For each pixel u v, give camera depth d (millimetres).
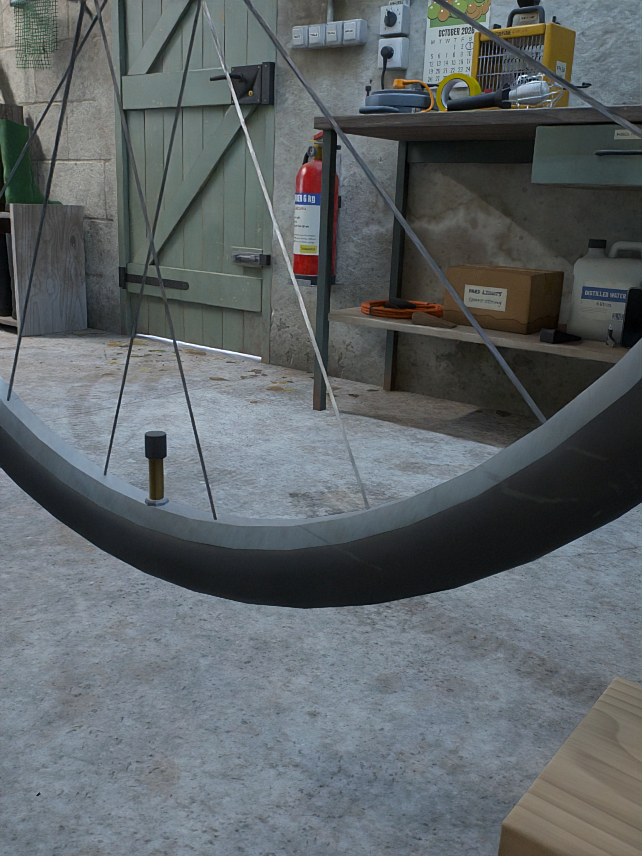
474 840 836
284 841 825
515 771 941
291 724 1009
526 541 293
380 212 2721
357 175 2748
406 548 325
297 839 829
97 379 2797
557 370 2446
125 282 3588
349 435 2251
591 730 537
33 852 800
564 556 1525
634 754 515
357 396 2691
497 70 2251
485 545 301
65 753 941
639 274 2013
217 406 2504
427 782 917
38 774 906
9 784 889
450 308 2302
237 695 1063
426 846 826
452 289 299
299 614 1275
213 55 3064
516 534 293
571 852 435
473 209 2513
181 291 3389
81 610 1262
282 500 1751
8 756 933
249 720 1013
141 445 2091
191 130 3208
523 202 2410
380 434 2272
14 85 3817
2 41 3808
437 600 1337
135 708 1028
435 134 2295
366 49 2634
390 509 338
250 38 2941
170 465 1947
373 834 839
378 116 2135
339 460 2033
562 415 283
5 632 1191
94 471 475
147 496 452
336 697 1067
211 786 898
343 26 2632
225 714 1023
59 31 3545
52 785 890
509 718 1037
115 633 1200
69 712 1015
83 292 3736
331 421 2385
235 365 3115
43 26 3605
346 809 872
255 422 2344
